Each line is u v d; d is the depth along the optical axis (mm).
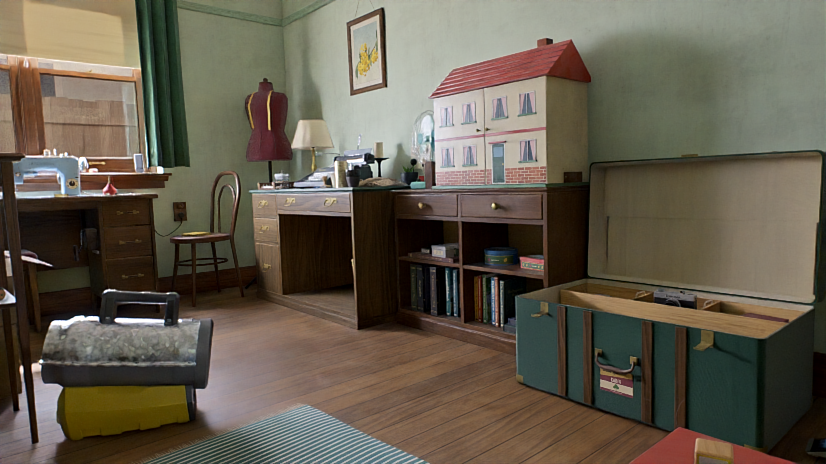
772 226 1901
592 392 1793
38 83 3531
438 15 3103
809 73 1814
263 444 1623
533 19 2620
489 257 2553
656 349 1616
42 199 2987
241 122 4271
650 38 2203
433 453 1547
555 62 2184
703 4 2043
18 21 3386
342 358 2424
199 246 4099
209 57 4086
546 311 1905
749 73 1947
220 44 4136
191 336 1781
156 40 3762
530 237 2698
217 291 4113
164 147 3818
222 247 4215
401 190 2870
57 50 3525
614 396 1733
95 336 1688
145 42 3704
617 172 2342
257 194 3689
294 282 3580
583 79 2321
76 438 1678
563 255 2289
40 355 2614
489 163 2435
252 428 1735
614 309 2016
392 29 3420
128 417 1704
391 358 2402
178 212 3968
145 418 1724
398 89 3422
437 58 3137
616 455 1504
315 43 4113
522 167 2299
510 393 1965
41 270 3368
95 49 3666
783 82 1871
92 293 3535
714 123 2047
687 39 2096
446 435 1655
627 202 2310
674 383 1583
